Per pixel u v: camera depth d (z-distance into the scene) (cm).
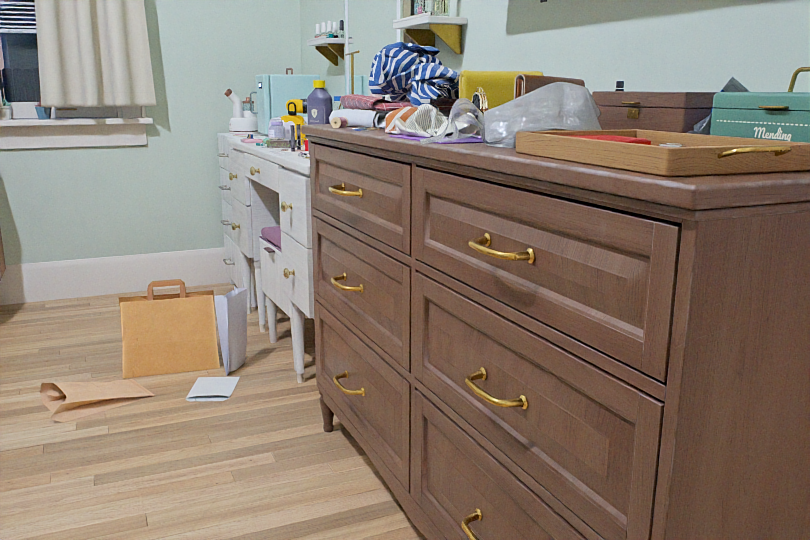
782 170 78.4
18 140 314.6
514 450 105.5
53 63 301.8
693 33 129.1
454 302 118.9
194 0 332.1
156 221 347.3
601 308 85.2
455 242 117.6
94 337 284.2
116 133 329.9
